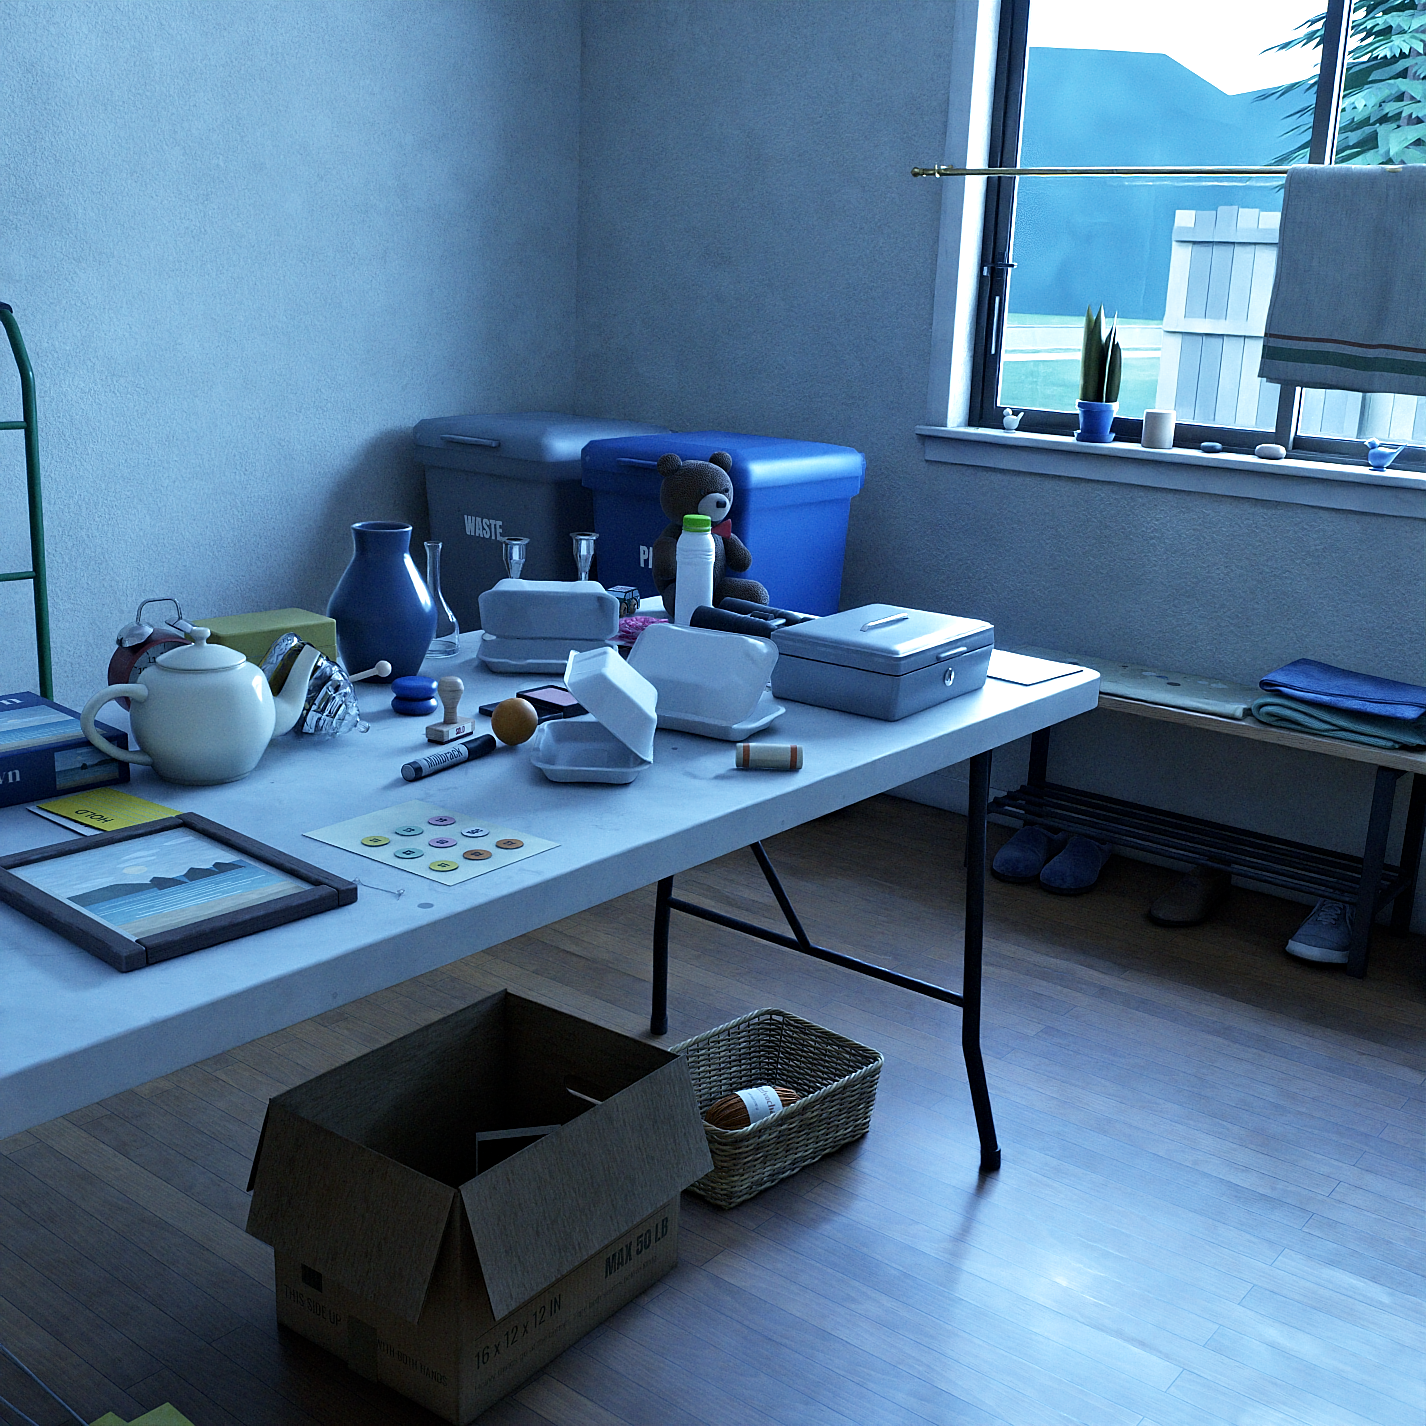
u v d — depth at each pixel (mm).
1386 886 3196
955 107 3662
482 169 4135
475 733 1833
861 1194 2312
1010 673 2207
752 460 3425
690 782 1689
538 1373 1908
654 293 4310
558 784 1665
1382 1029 2902
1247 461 3374
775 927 3249
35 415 3089
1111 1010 2936
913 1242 2201
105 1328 1953
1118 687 3342
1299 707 3111
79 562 3471
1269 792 3504
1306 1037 2859
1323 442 3425
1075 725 3765
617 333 4414
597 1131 1903
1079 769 3778
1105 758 3732
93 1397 1834
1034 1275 2138
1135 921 3356
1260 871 3535
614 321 4413
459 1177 2205
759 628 2250
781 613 2324
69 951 1221
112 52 3308
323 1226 1822
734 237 4119
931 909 3376
